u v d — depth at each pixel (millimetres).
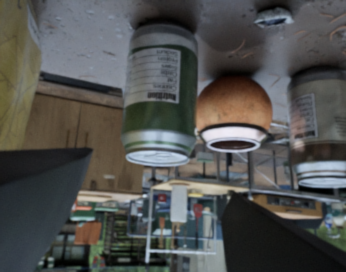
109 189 2032
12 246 54
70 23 319
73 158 72
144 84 280
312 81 367
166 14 298
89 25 320
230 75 389
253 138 365
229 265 89
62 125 2020
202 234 6202
